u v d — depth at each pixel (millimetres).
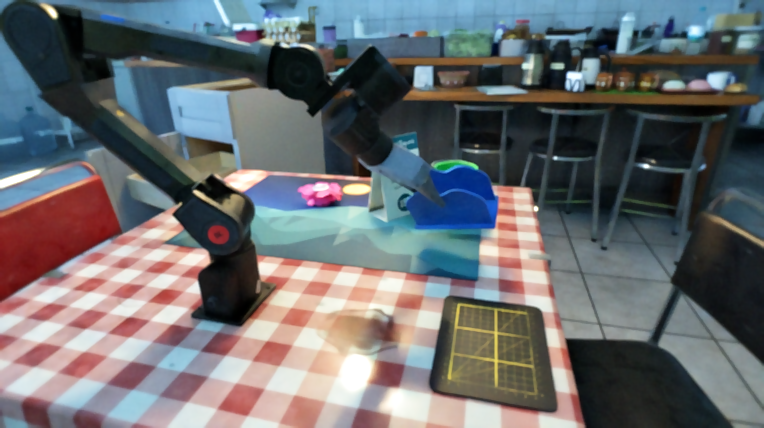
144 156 504
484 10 4450
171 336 539
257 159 2066
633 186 2664
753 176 3263
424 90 2462
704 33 2294
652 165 2018
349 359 493
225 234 531
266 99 2038
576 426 403
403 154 544
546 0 4271
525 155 2763
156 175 514
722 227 737
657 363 868
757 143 4160
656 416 749
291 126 2216
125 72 5101
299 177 1122
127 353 511
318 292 623
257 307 589
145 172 511
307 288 634
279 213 899
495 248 735
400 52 2707
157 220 883
